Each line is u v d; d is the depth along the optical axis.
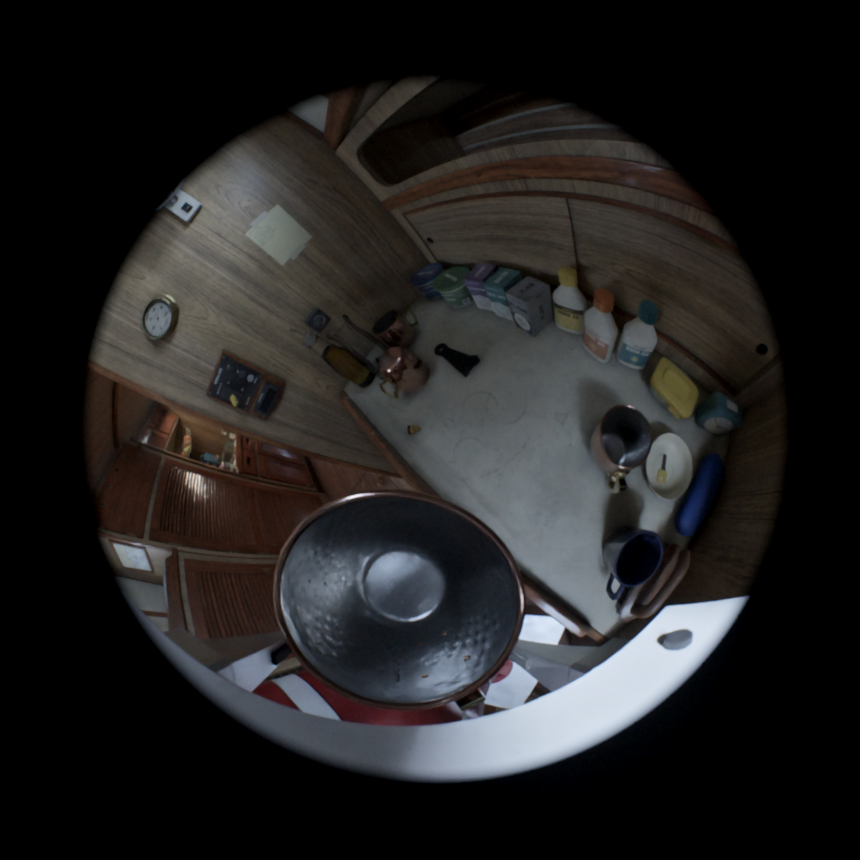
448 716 0.087
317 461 2.050
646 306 0.164
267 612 0.481
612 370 0.307
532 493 0.329
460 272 0.460
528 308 0.333
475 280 0.396
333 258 0.396
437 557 0.136
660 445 0.220
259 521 0.967
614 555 0.176
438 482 0.416
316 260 0.371
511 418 0.385
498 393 0.412
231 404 0.397
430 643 0.081
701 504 0.129
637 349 0.235
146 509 0.267
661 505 0.199
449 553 0.127
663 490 0.198
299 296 0.405
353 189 0.274
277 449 1.758
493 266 0.386
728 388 0.115
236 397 0.393
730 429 0.106
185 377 0.261
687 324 0.150
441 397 0.471
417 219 0.386
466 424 0.425
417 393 0.507
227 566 0.501
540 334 0.401
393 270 0.530
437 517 0.102
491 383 0.425
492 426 0.399
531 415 0.369
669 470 0.203
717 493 0.120
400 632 0.095
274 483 1.393
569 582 0.243
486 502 0.361
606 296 0.201
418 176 0.222
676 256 0.086
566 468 0.313
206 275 0.185
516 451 0.364
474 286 0.418
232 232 0.167
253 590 0.523
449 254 0.489
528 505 0.326
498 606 0.072
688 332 0.158
